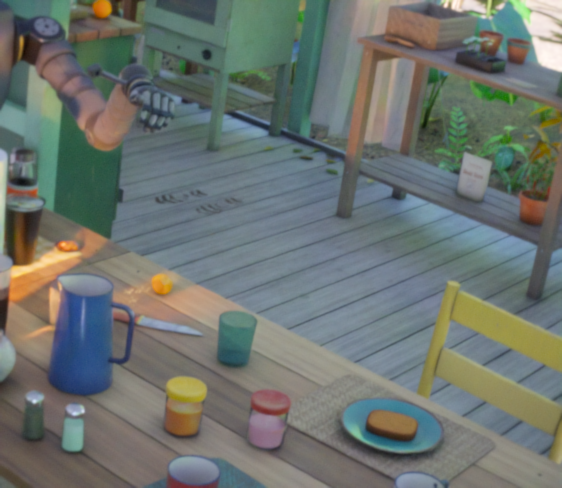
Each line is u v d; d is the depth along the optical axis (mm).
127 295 2665
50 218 2997
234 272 4655
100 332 2223
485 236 5376
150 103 2492
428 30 5008
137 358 2413
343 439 2234
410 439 2246
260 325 2623
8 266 2308
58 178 4441
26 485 1976
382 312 4511
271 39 5940
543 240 4721
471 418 3874
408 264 4962
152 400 2274
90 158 4533
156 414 2230
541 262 4748
